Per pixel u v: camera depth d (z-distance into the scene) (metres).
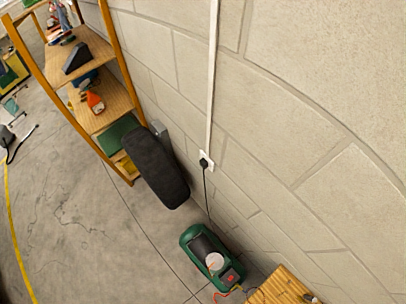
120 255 1.405
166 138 0.982
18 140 2.087
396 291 0.196
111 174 1.842
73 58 0.682
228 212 0.959
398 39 0.086
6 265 1.093
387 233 0.197
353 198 0.241
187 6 0.283
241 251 1.454
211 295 1.254
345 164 0.227
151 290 1.257
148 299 1.210
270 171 0.414
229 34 0.262
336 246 0.341
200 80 0.418
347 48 0.140
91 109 1.024
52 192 1.680
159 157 0.930
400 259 0.178
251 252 1.152
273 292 0.671
